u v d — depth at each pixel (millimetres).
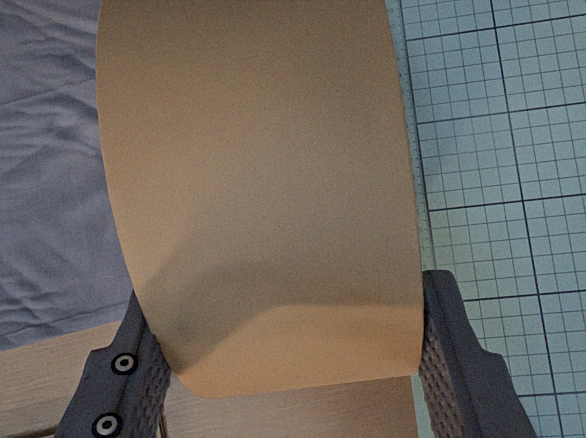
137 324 130
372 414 257
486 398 113
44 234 289
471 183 266
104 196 288
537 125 266
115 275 281
